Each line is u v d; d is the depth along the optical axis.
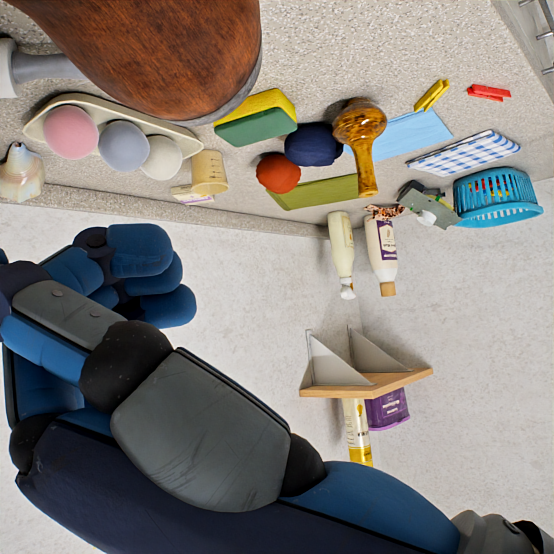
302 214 1.203
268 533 0.077
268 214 1.158
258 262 1.154
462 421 1.276
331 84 0.553
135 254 0.122
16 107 0.509
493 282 1.225
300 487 0.084
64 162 0.687
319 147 0.640
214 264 1.038
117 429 0.082
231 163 0.774
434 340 1.330
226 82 0.299
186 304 0.146
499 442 1.208
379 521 0.080
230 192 0.935
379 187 1.035
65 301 0.089
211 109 0.325
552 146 0.879
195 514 0.078
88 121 0.512
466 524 0.092
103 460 0.082
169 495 0.080
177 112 0.310
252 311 1.108
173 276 0.138
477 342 1.251
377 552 0.077
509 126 0.753
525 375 1.169
